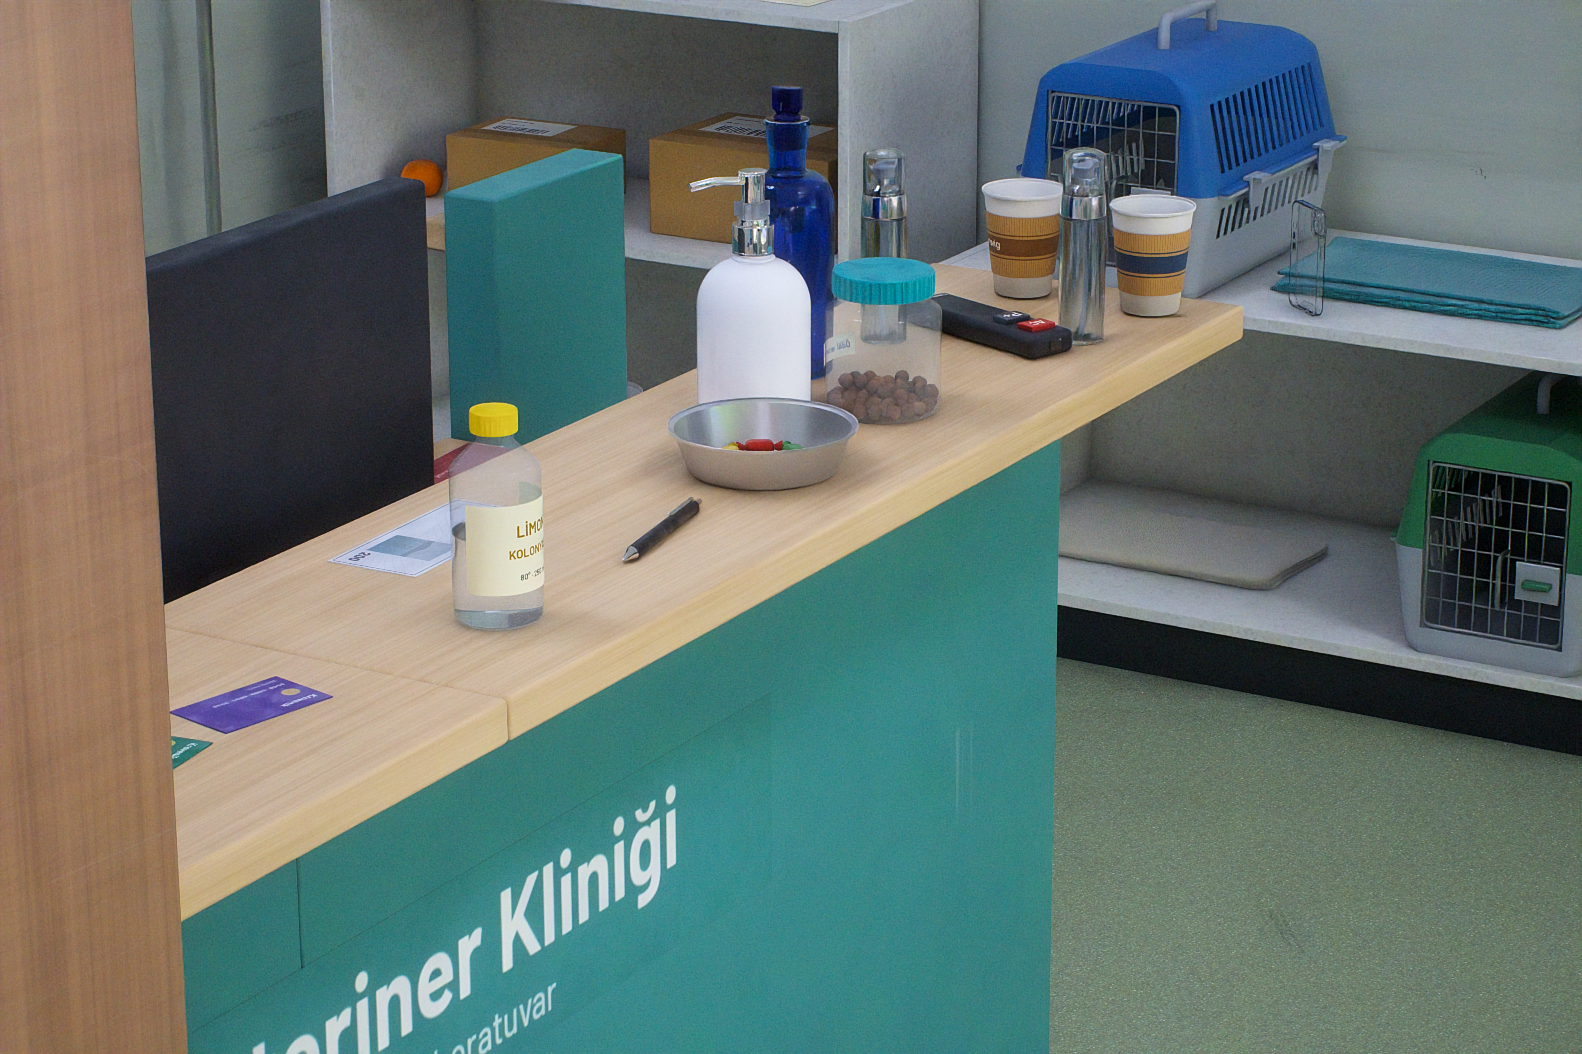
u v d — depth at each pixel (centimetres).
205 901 222.4
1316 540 552.7
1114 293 340.3
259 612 261.8
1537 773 500.8
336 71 591.9
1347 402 562.5
